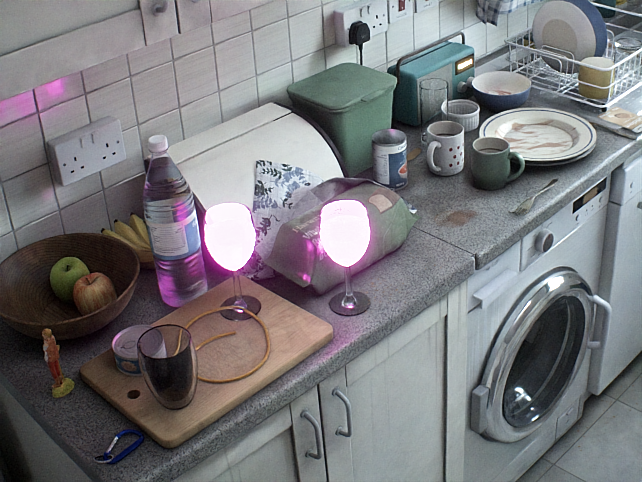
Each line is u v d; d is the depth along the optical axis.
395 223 1.680
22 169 1.616
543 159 1.947
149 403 1.336
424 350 1.702
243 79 1.958
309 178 1.797
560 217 2.014
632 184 2.169
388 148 1.885
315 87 1.970
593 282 2.264
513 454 2.223
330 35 2.115
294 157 1.806
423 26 2.354
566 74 2.321
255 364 1.416
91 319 1.435
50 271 1.629
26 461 1.569
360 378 1.575
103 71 1.692
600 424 2.481
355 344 1.494
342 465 1.601
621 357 2.487
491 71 2.479
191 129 1.890
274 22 1.980
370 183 1.719
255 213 1.711
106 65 1.693
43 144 1.637
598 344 2.228
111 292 1.531
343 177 1.724
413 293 1.603
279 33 1.997
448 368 1.774
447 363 1.767
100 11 1.297
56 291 1.564
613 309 2.331
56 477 1.435
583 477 2.305
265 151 1.789
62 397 1.375
